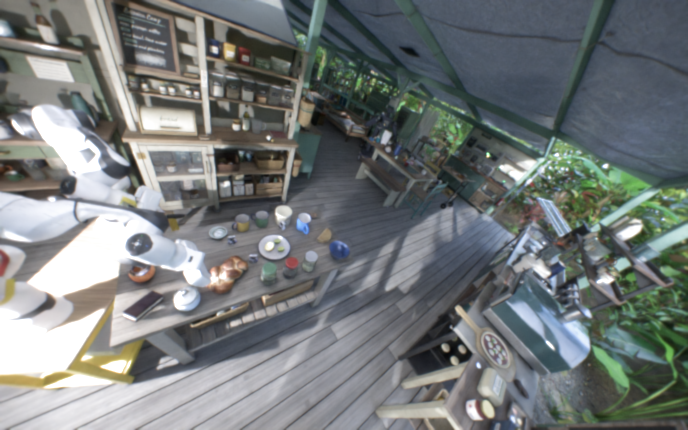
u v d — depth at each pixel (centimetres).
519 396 94.0
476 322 124.3
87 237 95.4
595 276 122.0
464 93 352.8
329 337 159.6
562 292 157.4
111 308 81.1
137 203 71.6
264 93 173.2
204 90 142.5
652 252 105.1
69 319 70.3
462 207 501.0
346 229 273.0
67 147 59.9
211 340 110.4
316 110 539.8
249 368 124.8
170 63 130.4
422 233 333.1
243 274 96.3
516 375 103.1
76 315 72.1
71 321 70.2
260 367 127.5
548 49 149.2
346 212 301.6
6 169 109.7
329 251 128.5
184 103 162.4
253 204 245.3
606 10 94.8
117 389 94.2
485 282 210.4
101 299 79.5
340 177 380.1
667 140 145.6
